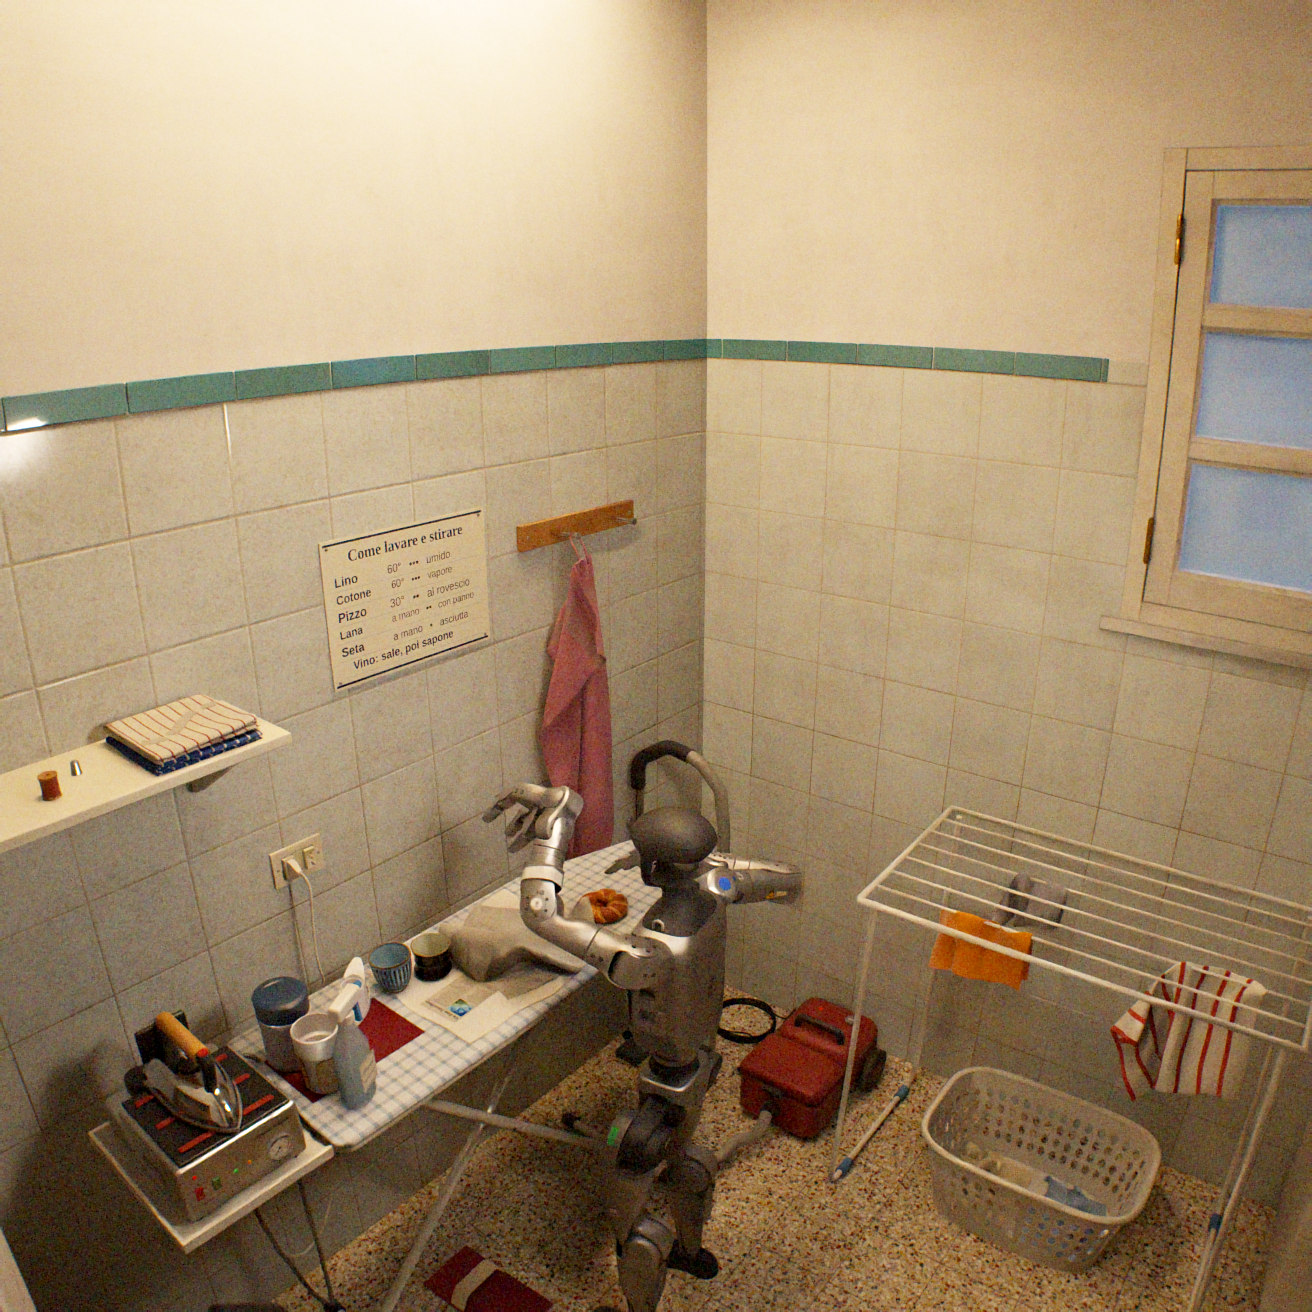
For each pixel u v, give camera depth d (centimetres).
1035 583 225.9
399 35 169.8
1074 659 224.4
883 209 223.5
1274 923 207.6
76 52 127.9
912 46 207.1
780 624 274.5
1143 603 210.8
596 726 238.1
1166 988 184.1
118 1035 166.4
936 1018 275.1
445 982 190.8
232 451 164.6
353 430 183.5
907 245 222.6
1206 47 171.1
